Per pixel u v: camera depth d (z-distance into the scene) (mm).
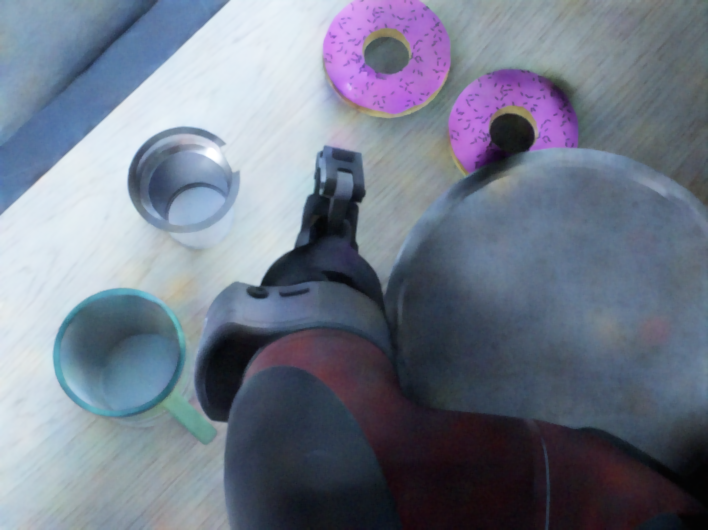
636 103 971
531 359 712
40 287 919
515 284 724
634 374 712
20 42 884
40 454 886
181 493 881
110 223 933
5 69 894
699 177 956
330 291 625
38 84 948
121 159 947
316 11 985
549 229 734
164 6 982
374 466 501
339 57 938
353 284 646
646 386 710
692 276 728
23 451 886
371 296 652
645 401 708
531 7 991
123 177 943
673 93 974
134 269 924
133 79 965
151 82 965
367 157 953
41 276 921
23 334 909
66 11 904
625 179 748
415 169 951
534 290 724
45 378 900
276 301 620
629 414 705
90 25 947
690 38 987
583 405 706
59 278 921
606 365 713
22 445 887
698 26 990
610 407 706
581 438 534
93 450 887
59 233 930
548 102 932
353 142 956
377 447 510
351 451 503
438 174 951
